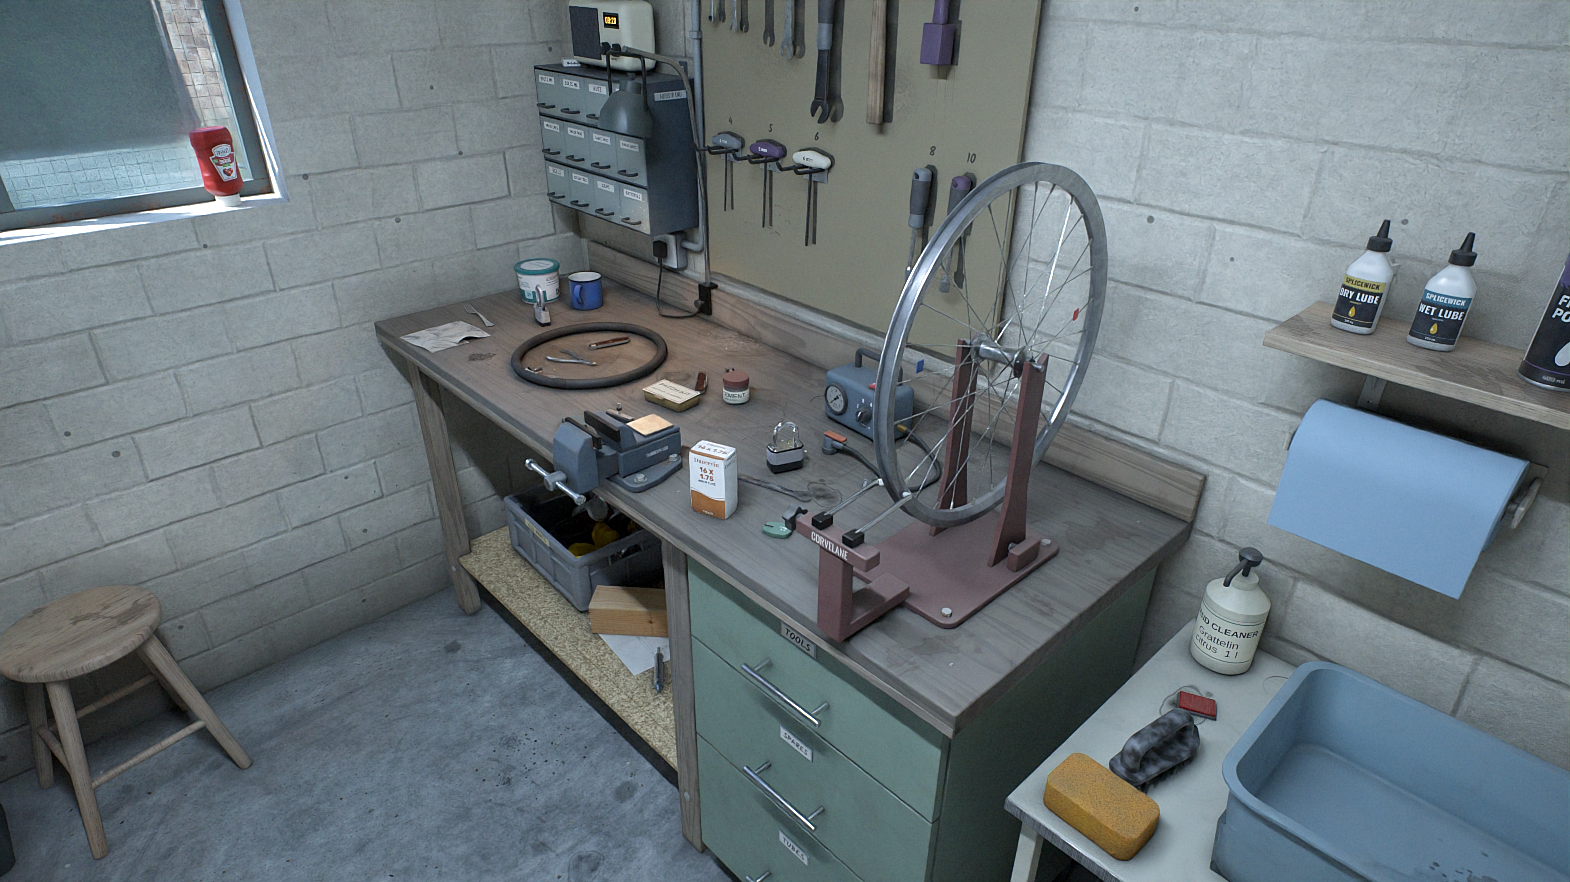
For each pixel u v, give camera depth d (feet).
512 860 6.355
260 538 7.591
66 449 6.416
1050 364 5.261
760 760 5.151
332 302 7.310
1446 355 3.545
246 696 7.723
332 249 7.165
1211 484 4.772
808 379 6.453
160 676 7.096
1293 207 4.053
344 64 6.757
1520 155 3.425
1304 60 3.838
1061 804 3.852
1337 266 4.001
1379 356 3.530
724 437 5.670
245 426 7.190
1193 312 4.542
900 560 4.471
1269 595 4.737
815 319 6.615
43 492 6.414
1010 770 4.587
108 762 7.086
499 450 8.903
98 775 6.974
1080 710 5.030
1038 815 3.905
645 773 7.038
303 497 7.719
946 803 4.147
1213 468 4.735
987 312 5.344
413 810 6.717
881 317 5.985
